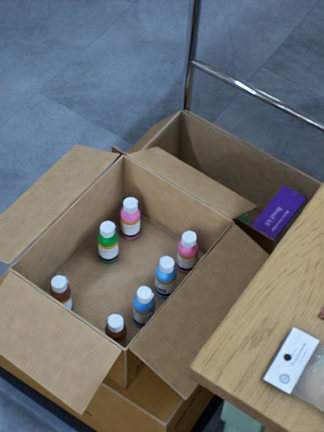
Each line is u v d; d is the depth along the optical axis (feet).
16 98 7.492
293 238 3.530
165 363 4.020
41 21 8.092
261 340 3.245
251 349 3.222
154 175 4.631
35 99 7.491
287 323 3.292
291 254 3.482
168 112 7.442
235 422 3.649
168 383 3.989
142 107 7.469
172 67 7.774
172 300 4.153
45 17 8.127
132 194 4.943
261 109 7.494
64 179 4.680
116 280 4.767
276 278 3.412
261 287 3.385
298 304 3.344
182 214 4.733
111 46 7.916
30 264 4.424
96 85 7.612
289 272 3.431
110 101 7.501
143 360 3.990
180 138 6.076
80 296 4.699
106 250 4.703
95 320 4.613
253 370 3.170
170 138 5.930
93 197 4.654
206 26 8.114
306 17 8.229
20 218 4.529
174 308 4.140
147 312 4.437
